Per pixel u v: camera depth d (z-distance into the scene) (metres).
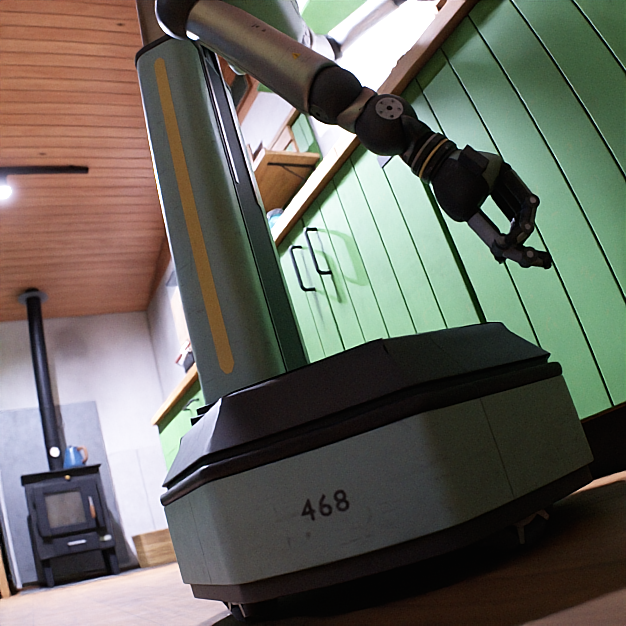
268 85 0.699
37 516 3.350
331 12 2.065
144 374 4.842
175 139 0.858
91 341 4.743
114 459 4.396
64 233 4.023
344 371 0.562
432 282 1.134
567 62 0.811
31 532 3.802
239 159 0.965
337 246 1.412
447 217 1.084
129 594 1.452
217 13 0.700
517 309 0.955
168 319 4.539
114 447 4.440
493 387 0.545
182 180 0.832
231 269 0.771
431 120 1.095
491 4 0.924
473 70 0.985
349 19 1.502
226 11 0.700
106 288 4.671
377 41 2.079
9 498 3.835
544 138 0.878
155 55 0.928
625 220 0.762
